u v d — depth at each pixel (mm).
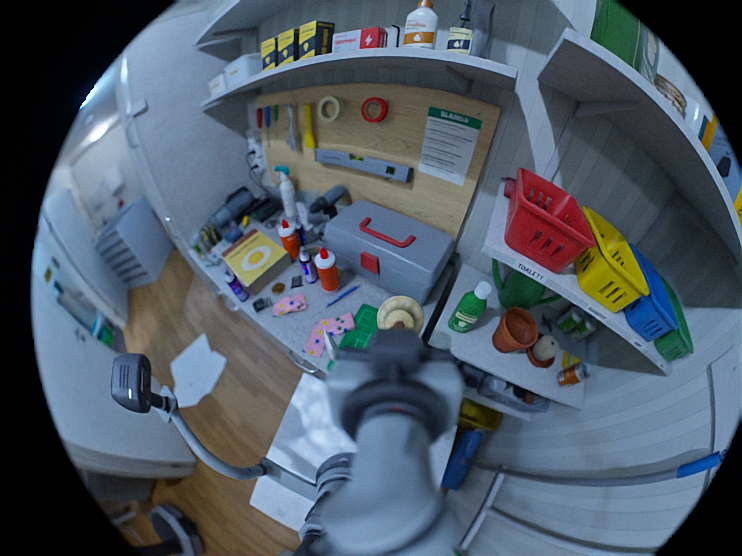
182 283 1590
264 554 443
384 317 342
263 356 1359
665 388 182
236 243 691
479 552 354
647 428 183
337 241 645
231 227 844
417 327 352
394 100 434
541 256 268
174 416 197
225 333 1398
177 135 377
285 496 361
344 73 416
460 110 392
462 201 597
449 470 920
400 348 132
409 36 184
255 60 269
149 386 139
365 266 645
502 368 561
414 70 359
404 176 593
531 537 259
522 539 279
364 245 606
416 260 573
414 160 565
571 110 251
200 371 1164
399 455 79
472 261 784
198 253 666
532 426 714
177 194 541
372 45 208
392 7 192
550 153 376
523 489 487
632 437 217
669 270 262
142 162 345
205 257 705
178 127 357
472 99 355
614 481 153
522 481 526
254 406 1137
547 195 332
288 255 701
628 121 119
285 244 675
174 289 1529
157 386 912
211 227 677
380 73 393
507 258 288
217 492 660
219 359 1262
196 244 633
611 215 370
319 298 670
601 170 313
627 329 231
